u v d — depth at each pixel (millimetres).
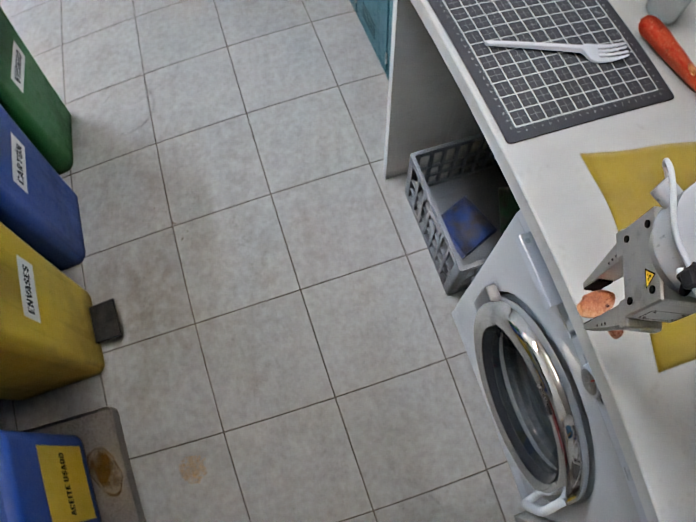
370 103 1780
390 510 1361
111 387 1490
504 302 970
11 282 1080
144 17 1966
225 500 1380
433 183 1645
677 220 303
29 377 1266
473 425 1428
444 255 1429
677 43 694
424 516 1352
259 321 1545
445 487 1375
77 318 1412
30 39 1971
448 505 1359
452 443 1414
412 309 1543
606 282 470
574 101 699
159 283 1592
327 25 1905
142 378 1497
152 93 1832
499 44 727
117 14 1982
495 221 1612
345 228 1632
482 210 1625
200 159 1730
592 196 653
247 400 1471
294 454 1418
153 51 1900
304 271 1591
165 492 1388
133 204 1685
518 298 977
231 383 1488
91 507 1293
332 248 1612
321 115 1769
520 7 760
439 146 1444
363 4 1662
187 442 1436
